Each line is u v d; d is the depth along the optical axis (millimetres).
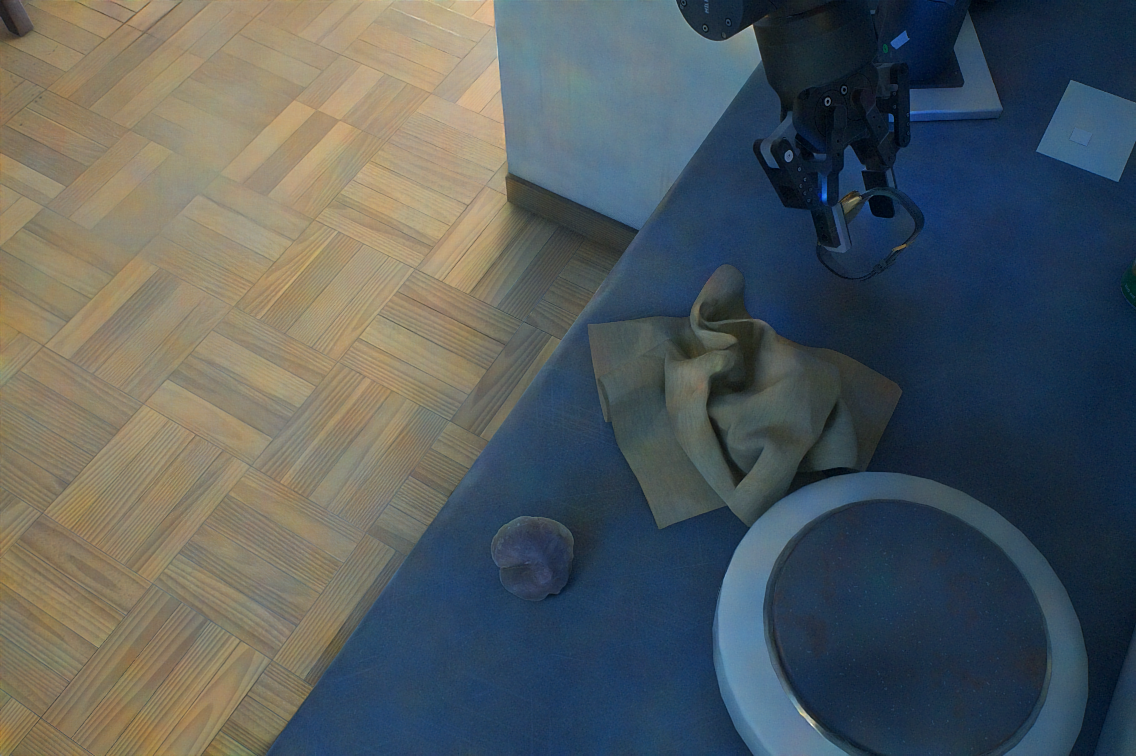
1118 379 773
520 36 1692
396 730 646
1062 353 786
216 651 1589
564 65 1689
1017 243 841
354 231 2016
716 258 836
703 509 715
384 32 2311
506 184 2010
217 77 2242
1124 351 786
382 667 667
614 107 1703
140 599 1633
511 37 1705
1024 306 809
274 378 1843
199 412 1809
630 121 1708
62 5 2369
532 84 1766
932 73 913
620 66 1625
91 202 2061
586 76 1682
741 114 919
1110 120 910
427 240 2002
